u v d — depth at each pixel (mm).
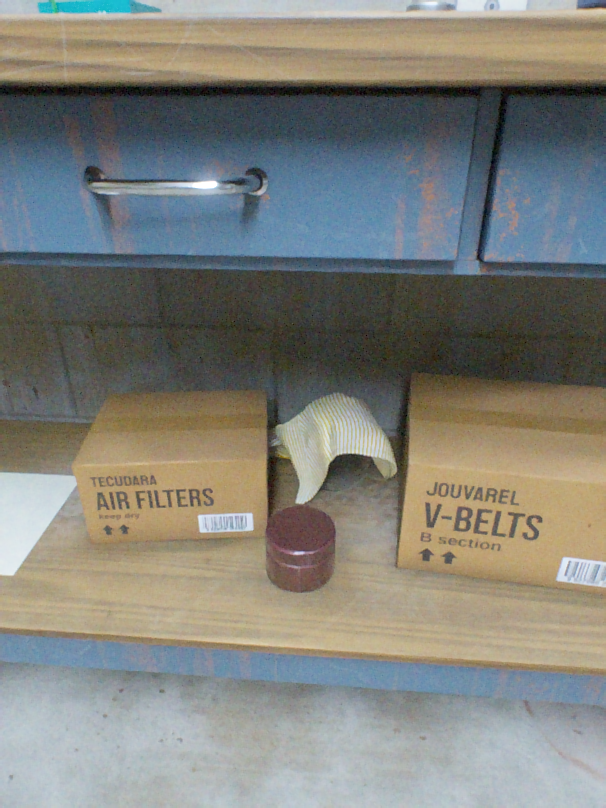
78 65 347
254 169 418
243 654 724
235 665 737
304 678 739
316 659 718
